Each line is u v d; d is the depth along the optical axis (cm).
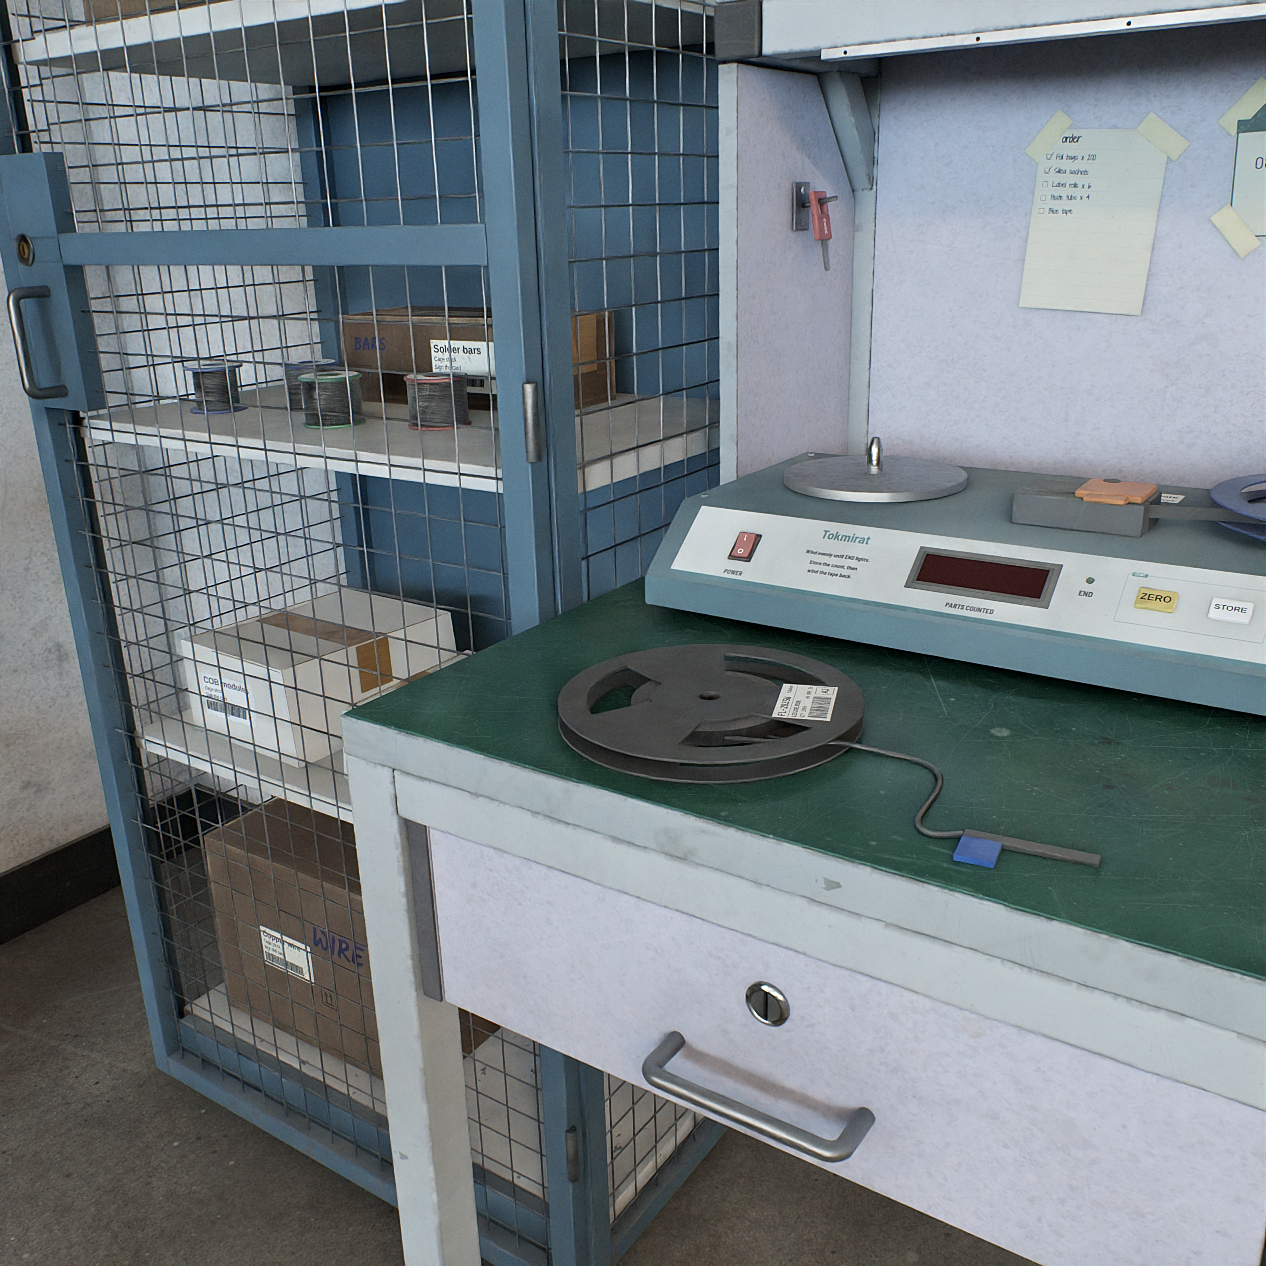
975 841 55.7
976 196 109.0
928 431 117.9
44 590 190.7
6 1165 148.1
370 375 138.5
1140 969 48.6
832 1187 141.0
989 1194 56.9
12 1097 159.6
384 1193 136.5
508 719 71.5
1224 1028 47.6
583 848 64.7
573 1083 114.1
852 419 122.0
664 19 106.3
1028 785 61.6
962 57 106.3
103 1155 149.2
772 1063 62.3
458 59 129.7
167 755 137.5
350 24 103.8
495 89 85.4
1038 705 71.2
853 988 58.0
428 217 149.5
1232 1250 50.7
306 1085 145.4
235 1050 148.7
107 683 141.0
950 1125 57.1
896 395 118.7
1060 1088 53.1
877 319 117.5
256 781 135.5
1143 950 48.3
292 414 132.6
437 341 132.0
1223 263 99.5
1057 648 72.5
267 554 190.5
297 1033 153.3
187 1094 159.2
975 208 109.3
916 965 54.8
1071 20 80.3
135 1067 164.6
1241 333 100.2
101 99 181.4
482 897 71.6
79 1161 148.4
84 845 202.8
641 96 128.4
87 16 122.4
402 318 133.5
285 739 136.1
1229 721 68.3
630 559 147.2
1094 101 101.4
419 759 70.1
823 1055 60.2
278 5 100.7
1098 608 72.6
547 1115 115.7
